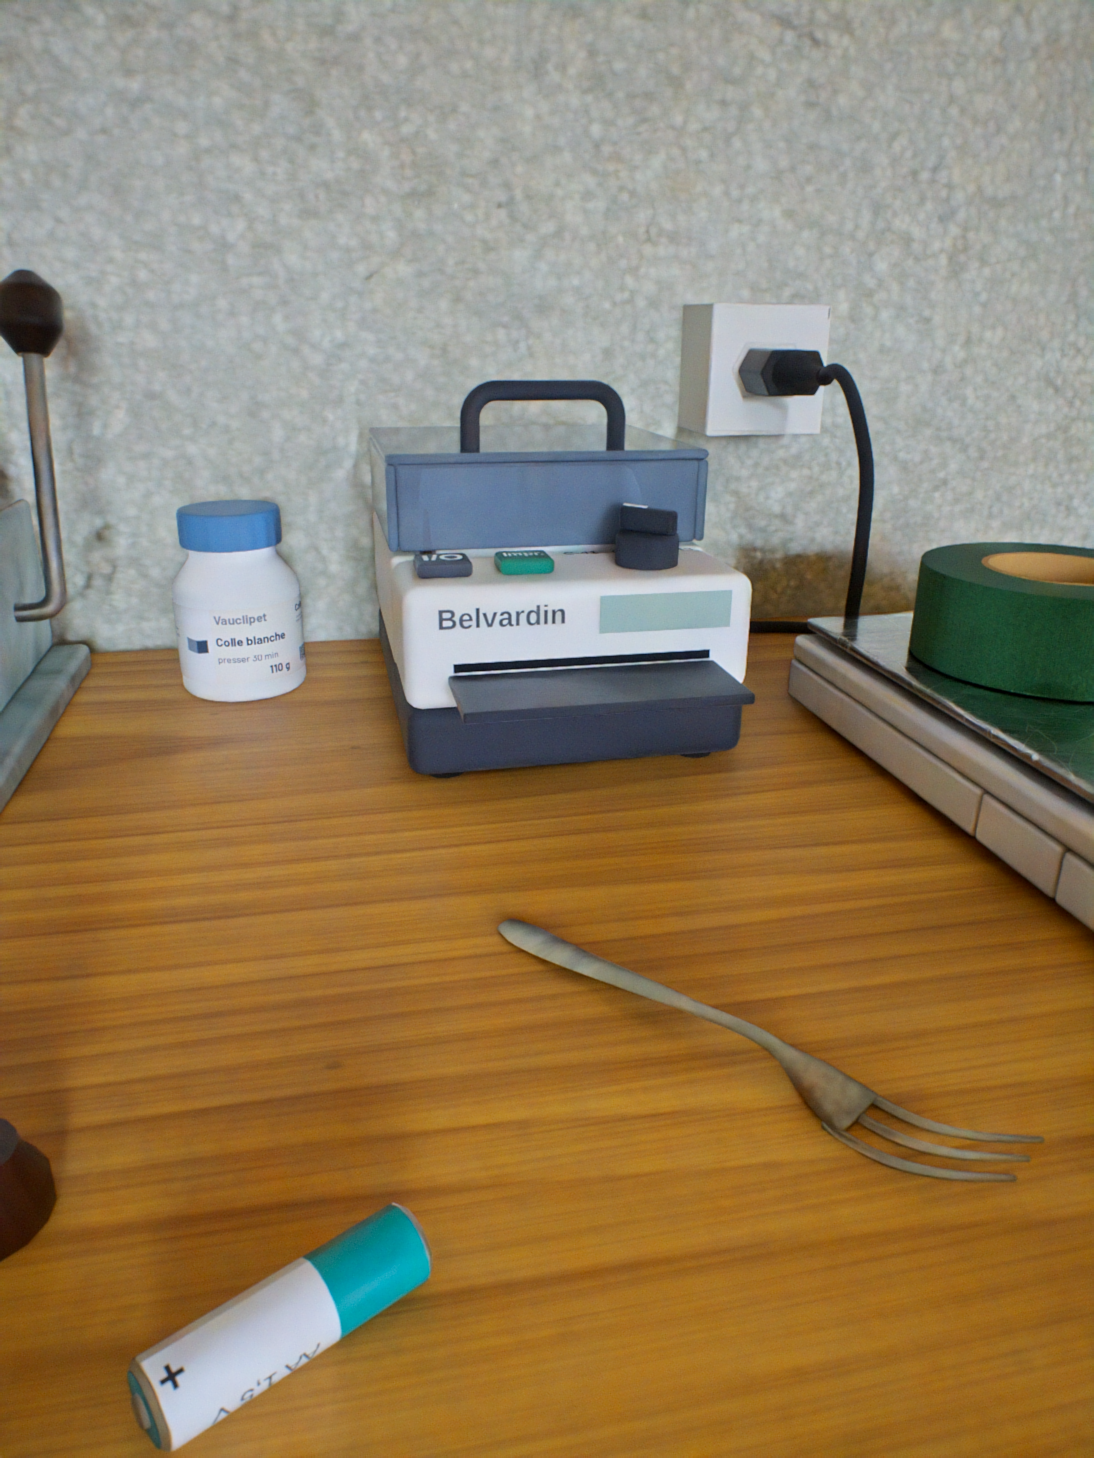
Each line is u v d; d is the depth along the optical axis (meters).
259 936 0.290
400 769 0.400
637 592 0.373
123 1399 0.164
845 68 0.520
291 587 0.466
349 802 0.372
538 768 0.402
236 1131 0.220
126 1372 0.168
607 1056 0.244
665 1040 0.250
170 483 0.521
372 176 0.491
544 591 0.366
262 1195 0.204
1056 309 0.590
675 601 0.376
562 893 0.314
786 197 0.536
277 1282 0.168
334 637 0.568
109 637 0.541
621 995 0.266
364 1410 0.163
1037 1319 0.179
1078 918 0.291
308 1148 0.216
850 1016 0.259
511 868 0.328
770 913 0.304
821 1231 0.197
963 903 0.310
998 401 0.603
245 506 0.462
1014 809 0.317
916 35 0.521
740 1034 0.240
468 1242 0.194
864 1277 0.187
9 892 0.311
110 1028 0.252
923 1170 0.206
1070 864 0.292
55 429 0.501
